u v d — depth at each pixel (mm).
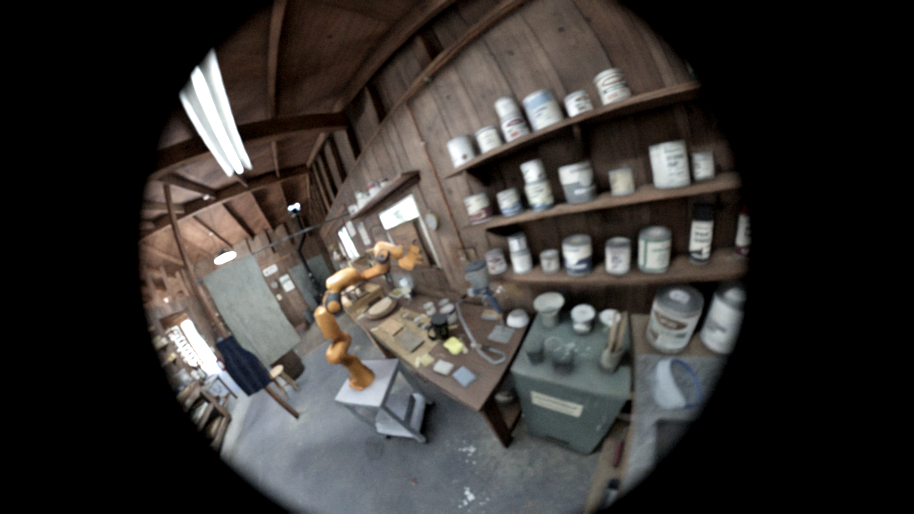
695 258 259
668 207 336
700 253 241
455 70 601
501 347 772
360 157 1431
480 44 474
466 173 678
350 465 775
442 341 971
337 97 1189
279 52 442
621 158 396
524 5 290
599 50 263
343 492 546
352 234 2423
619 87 241
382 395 837
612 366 368
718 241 220
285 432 1039
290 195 3438
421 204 1160
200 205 1494
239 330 1090
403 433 915
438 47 642
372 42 668
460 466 715
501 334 852
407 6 450
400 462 803
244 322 1137
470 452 798
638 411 228
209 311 881
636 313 517
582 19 227
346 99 1150
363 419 923
